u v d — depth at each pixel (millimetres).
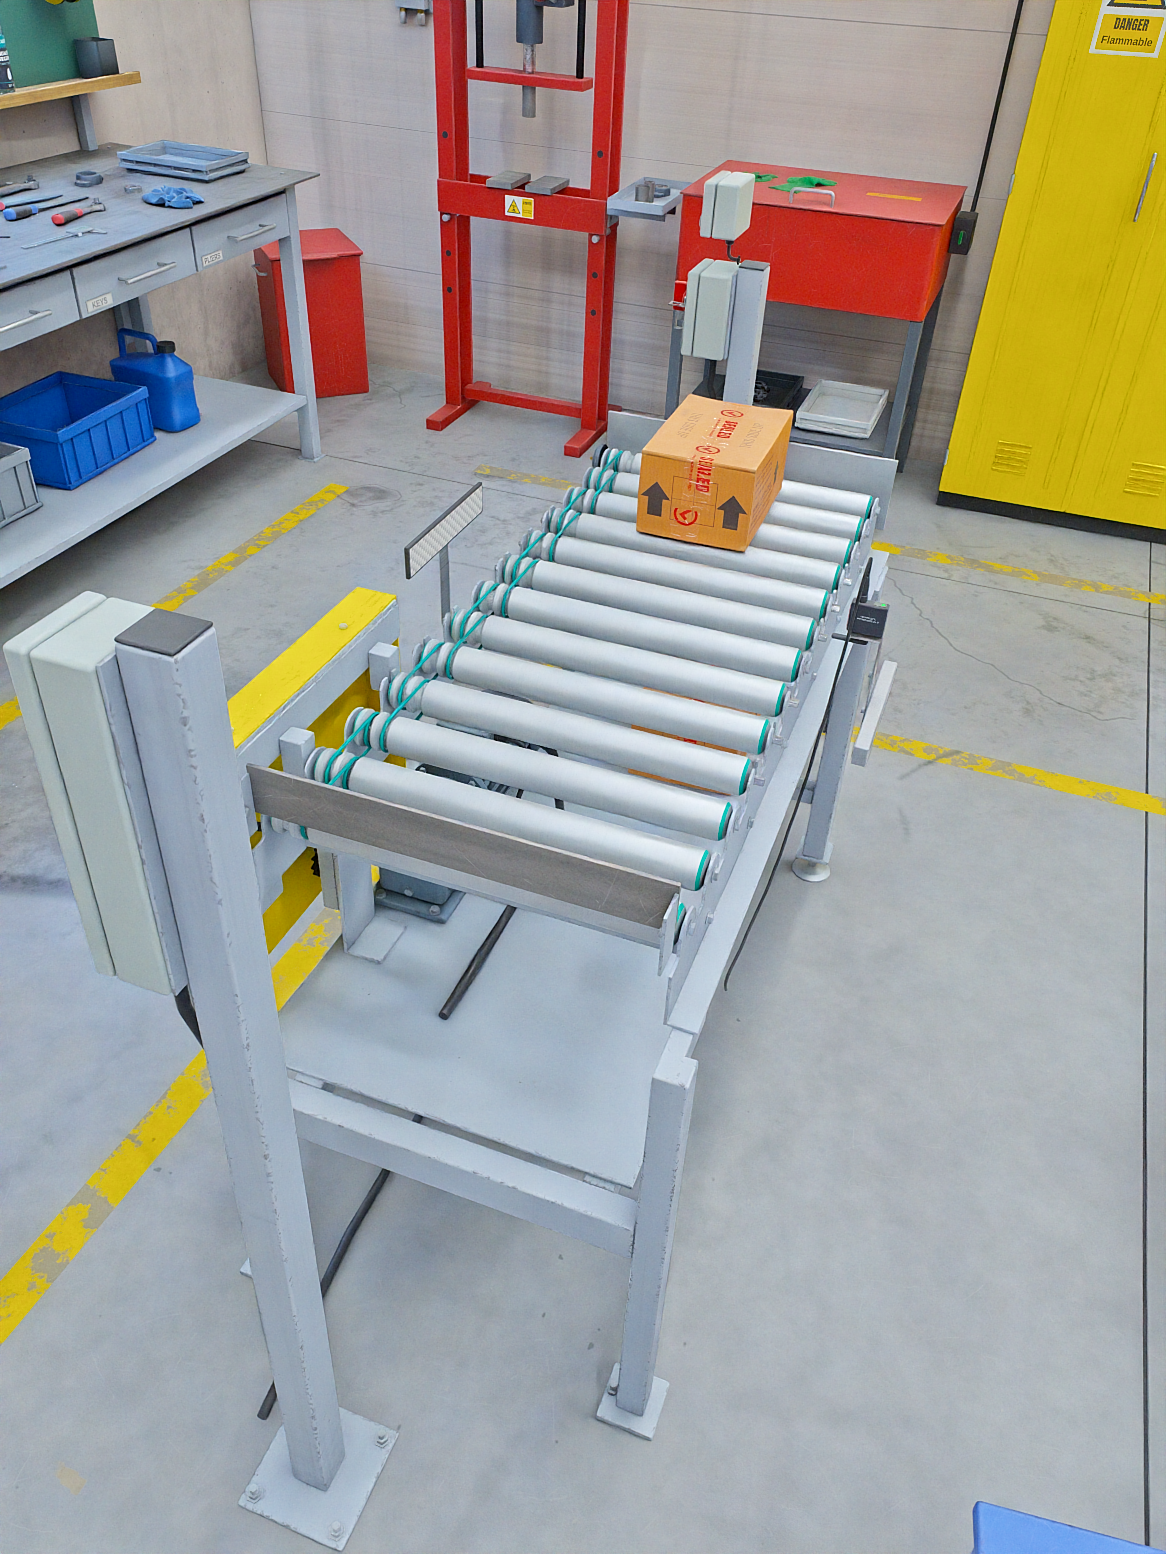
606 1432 1653
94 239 3012
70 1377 1687
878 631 1638
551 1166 1978
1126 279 3523
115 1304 1770
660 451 1906
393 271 4736
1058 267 3565
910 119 3846
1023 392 3784
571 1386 1700
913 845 2667
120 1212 1885
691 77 3998
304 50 4397
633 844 1365
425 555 1753
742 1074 2144
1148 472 3783
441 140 4031
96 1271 1808
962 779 2869
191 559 3583
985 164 3823
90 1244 1842
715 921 1438
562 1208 1451
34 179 3377
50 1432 1630
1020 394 3790
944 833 2705
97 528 3262
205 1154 1972
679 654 1757
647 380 4613
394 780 1442
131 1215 1882
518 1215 1494
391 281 4762
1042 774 2897
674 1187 1352
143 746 886
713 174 3809
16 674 860
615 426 2293
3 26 3389
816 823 2476
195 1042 2152
